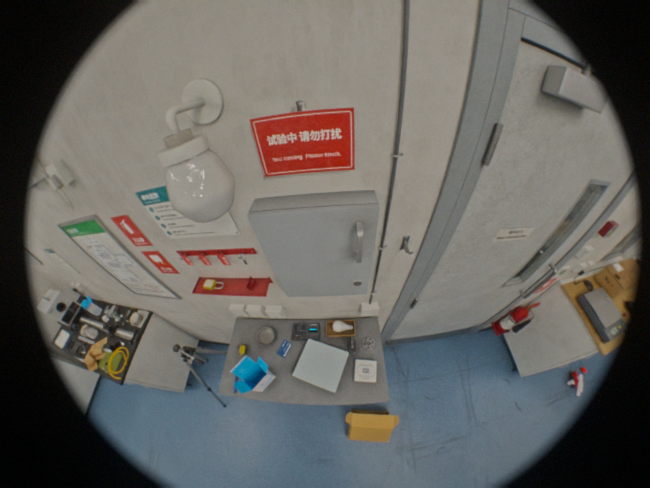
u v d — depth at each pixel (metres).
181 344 1.373
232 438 1.050
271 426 1.151
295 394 0.724
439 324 1.235
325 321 0.992
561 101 0.244
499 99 0.267
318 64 0.260
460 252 0.625
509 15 0.157
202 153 0.254
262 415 1.214
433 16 0.193
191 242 0.569
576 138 0.294
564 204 0.454
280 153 0.365
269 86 0.282
